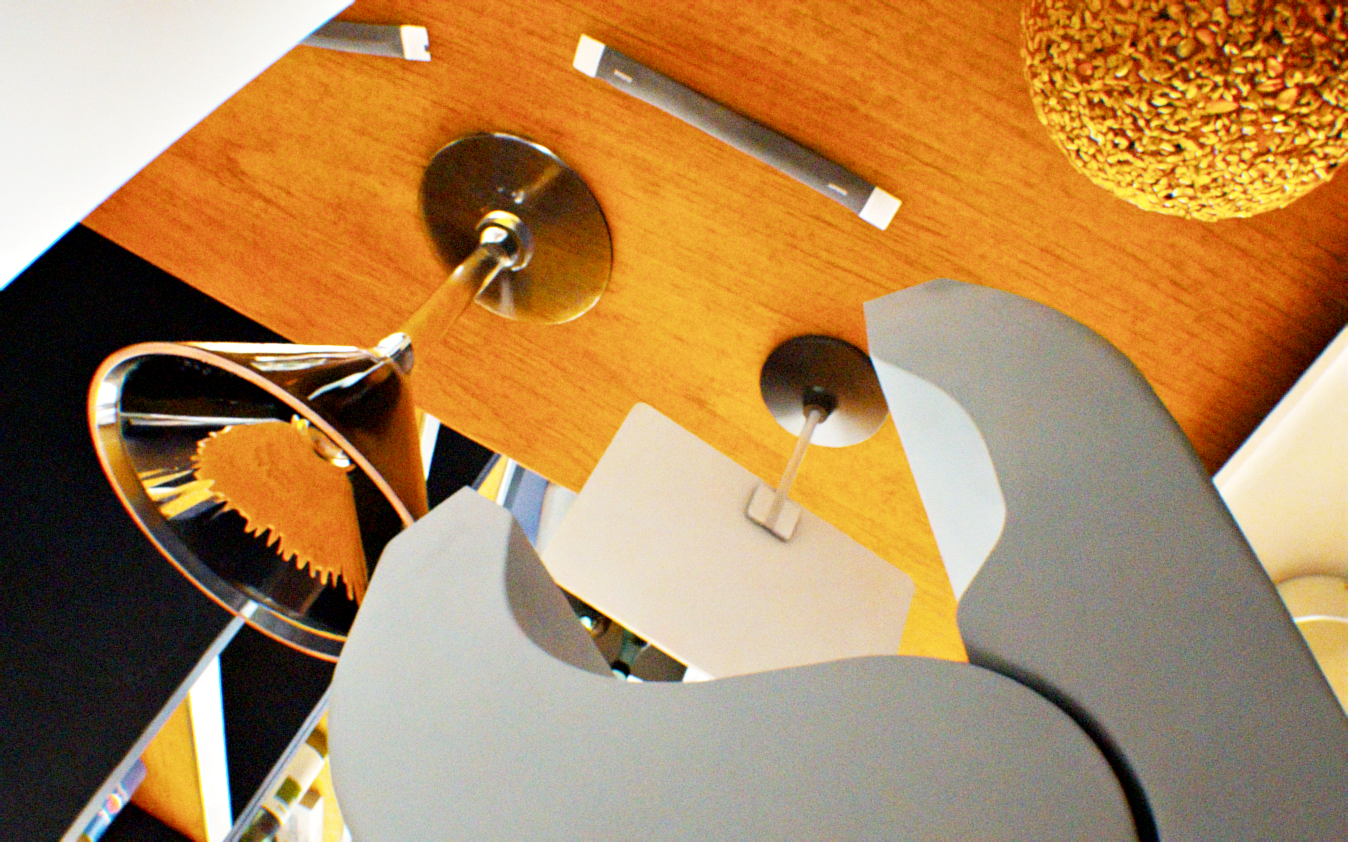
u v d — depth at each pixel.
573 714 0.092
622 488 0.322
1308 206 0.280
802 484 0.419
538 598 0.127
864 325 0.362
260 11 0.075
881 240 0.340
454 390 0.457
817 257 0.352
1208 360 0.322
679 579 0.312
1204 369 0.325
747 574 0.324
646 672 1.936
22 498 0.698
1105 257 0.314
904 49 0.297
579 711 0.092
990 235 0.324
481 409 0.459
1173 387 0.333
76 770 0.597
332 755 0.102
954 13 0.285
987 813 0.068
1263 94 0.212
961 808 0.069
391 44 0.351
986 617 0.082
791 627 0.319
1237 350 0.316
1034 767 0.069
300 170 0.409
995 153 0.307
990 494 0.112
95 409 0.277
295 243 0.436
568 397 0.435
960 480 0.123
